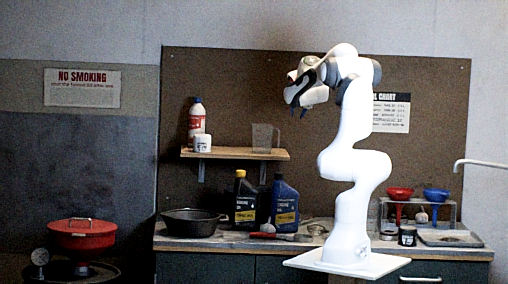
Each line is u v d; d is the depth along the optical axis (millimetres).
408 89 5019
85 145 4995
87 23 4938
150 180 5028
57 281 4625
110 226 4713
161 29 4955
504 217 5136
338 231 4072
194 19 4956
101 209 5036
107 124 4987
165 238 4507
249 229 4697
